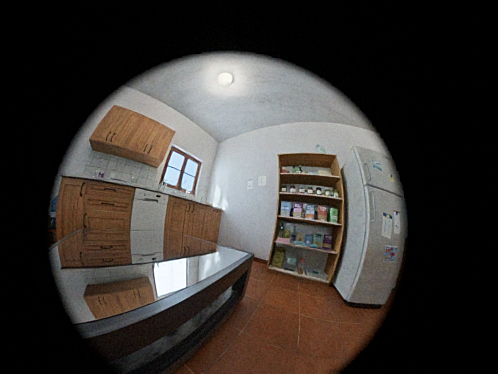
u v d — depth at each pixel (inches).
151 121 27.09
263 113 43.33
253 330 15.03
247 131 68.16
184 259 14.52
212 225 77.41
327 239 36.34
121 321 2.28
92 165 15.75
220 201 85.40
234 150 77.88
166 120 40.42
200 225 67.59
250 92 26.20
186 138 60.80
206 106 41.32
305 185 45.77
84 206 12.91
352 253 19.86
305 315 17.10
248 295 28.55
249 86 21.24
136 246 14.35
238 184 74.98
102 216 20.71
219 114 50.41
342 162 28.16
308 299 23.87
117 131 15.50
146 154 34.95
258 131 62.35
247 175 70.26
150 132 30.69
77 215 10.56
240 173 73.97
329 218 35.31
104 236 12.99
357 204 17.94
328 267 33.97
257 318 18.69
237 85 21.56
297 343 9.56
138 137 26.87
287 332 13.16
